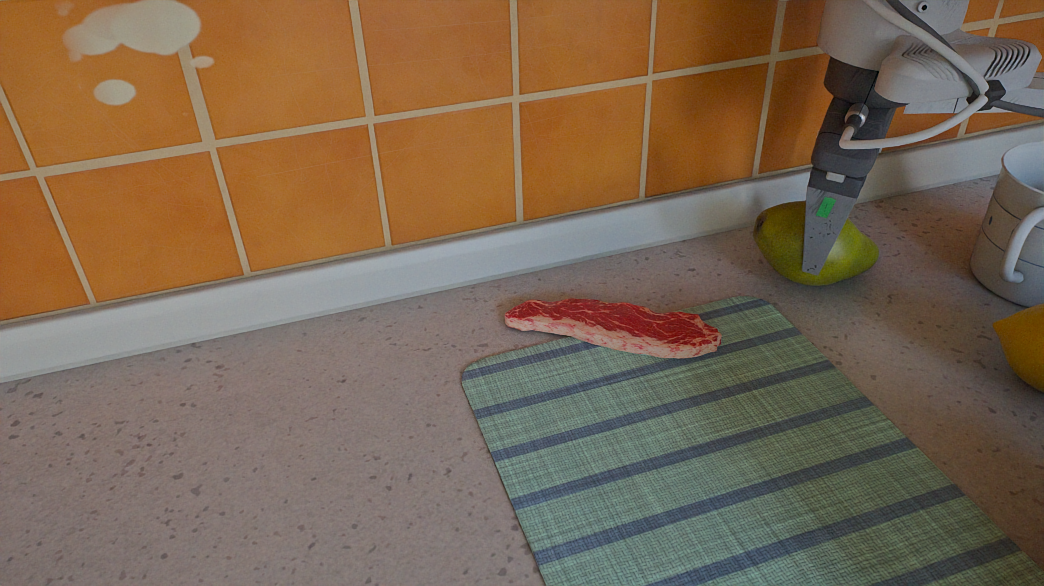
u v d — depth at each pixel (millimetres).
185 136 502
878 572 394
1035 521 417
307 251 571
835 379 505
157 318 550
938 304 566
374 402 504
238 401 509
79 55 459
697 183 645
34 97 464
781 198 662
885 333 542
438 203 582
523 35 533
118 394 518
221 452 474
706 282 596
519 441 471
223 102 497
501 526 424
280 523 431
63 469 467
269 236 556
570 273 611
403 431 483
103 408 508
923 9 434
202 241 542
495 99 552
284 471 460
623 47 559
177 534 427
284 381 522
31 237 506
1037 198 522
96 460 472
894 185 688
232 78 491
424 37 513
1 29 440
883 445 460
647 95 587
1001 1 640
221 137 508
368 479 453
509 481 447
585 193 617
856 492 433
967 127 702
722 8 567
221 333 561
